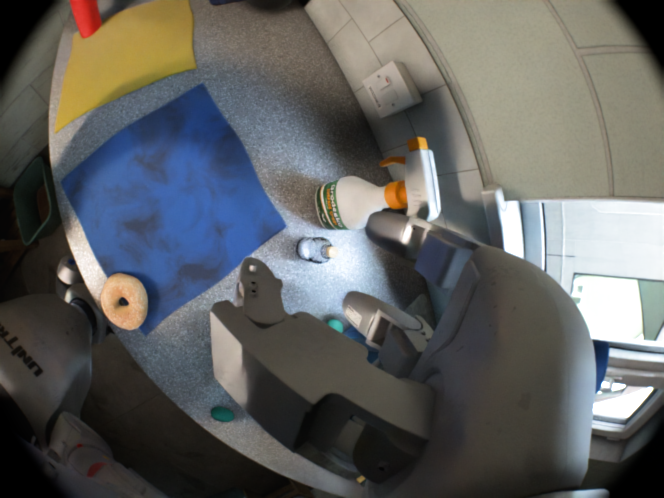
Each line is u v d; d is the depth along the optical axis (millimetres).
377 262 481
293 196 380
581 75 97
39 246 462
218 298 322
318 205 387
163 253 275
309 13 353
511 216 338
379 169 475
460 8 168
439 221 448
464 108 288
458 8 170
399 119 391
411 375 77
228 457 1078
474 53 211
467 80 251
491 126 267
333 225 373
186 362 289
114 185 222
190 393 287
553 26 81
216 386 314
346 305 155
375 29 292
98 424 550
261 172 350
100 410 602
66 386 87
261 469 1206
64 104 121
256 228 349
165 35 210
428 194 221
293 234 384
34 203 400
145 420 797
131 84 203
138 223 251
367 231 144
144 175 250
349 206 323
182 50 240
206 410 299
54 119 115
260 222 352
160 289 272
